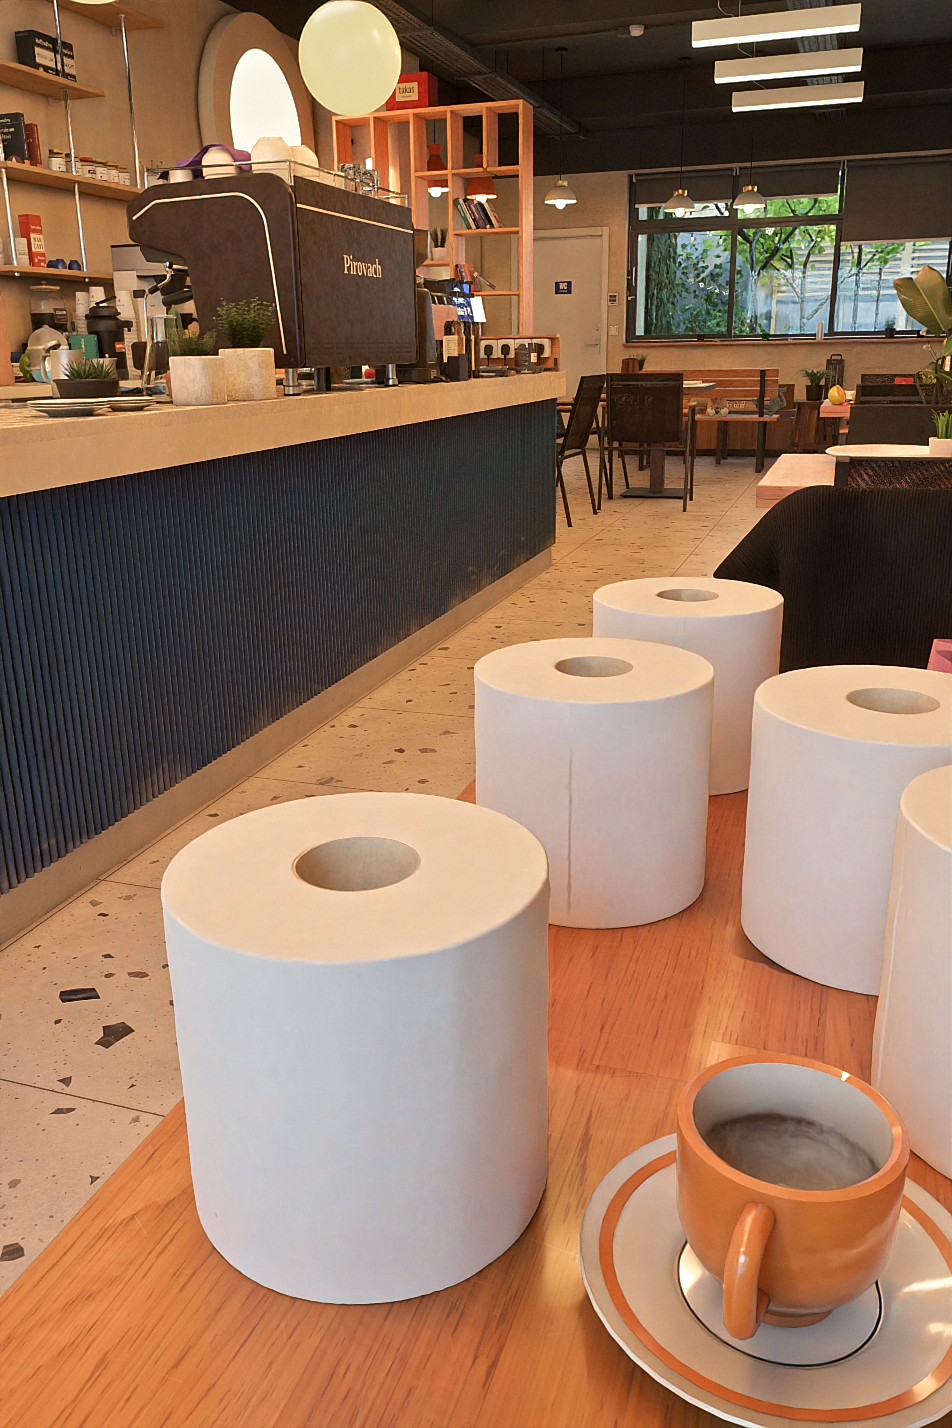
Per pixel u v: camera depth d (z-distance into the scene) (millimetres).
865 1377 293
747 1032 456
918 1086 380
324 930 310
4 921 2032
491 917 315
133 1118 1564
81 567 2123
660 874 537
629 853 528
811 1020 464
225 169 2811
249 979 301
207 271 2828
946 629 1176
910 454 2446
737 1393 285
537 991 339
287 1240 326
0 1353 315
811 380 9013
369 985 296
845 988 483
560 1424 292
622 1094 420
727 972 500
